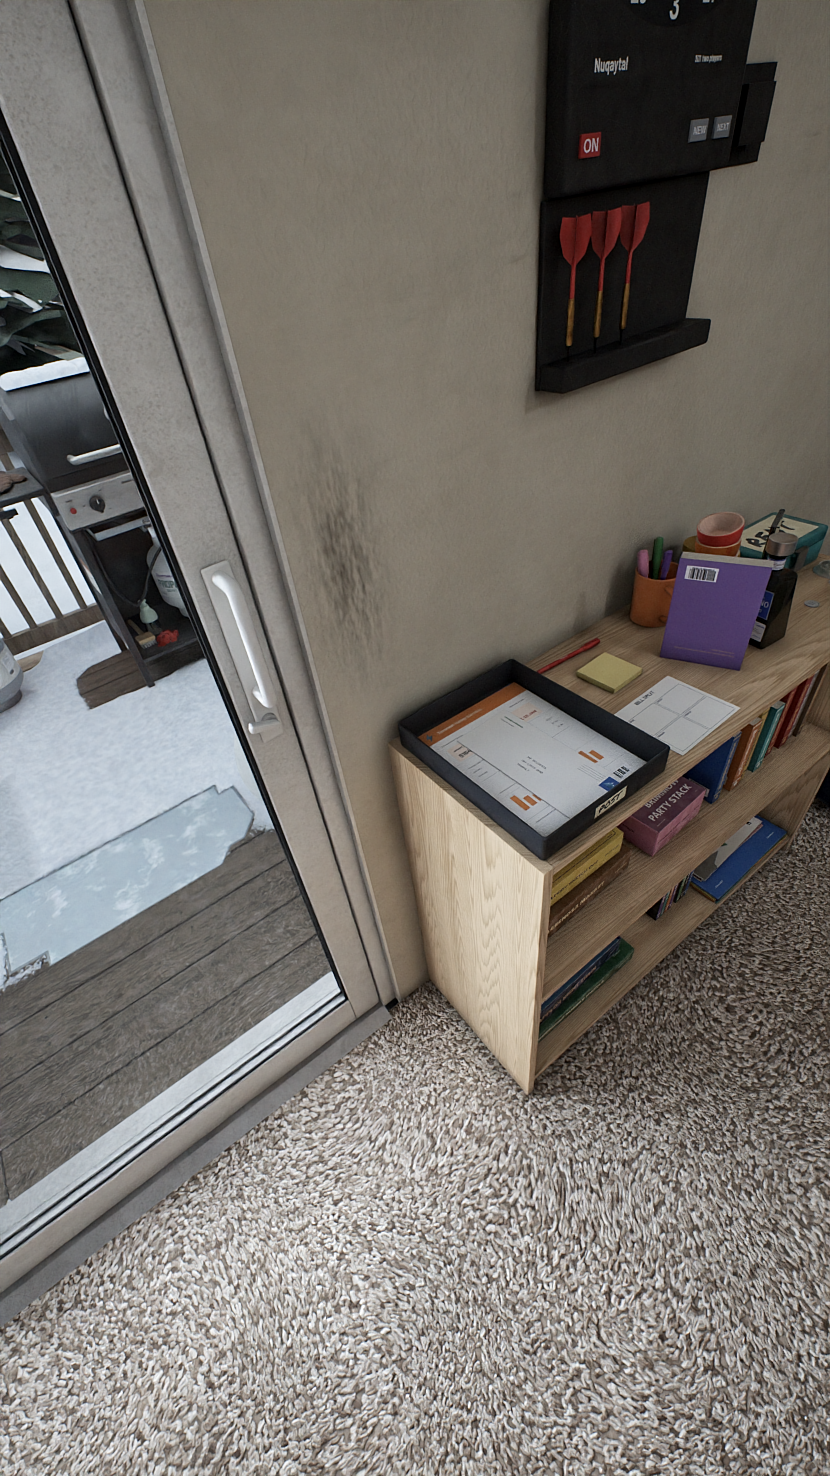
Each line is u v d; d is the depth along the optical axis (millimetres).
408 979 1432
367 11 493
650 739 837
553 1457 915
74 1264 1159
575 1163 1184
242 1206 1197
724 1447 903
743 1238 1073
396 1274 1093
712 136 710
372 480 711
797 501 1387
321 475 670
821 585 1144
